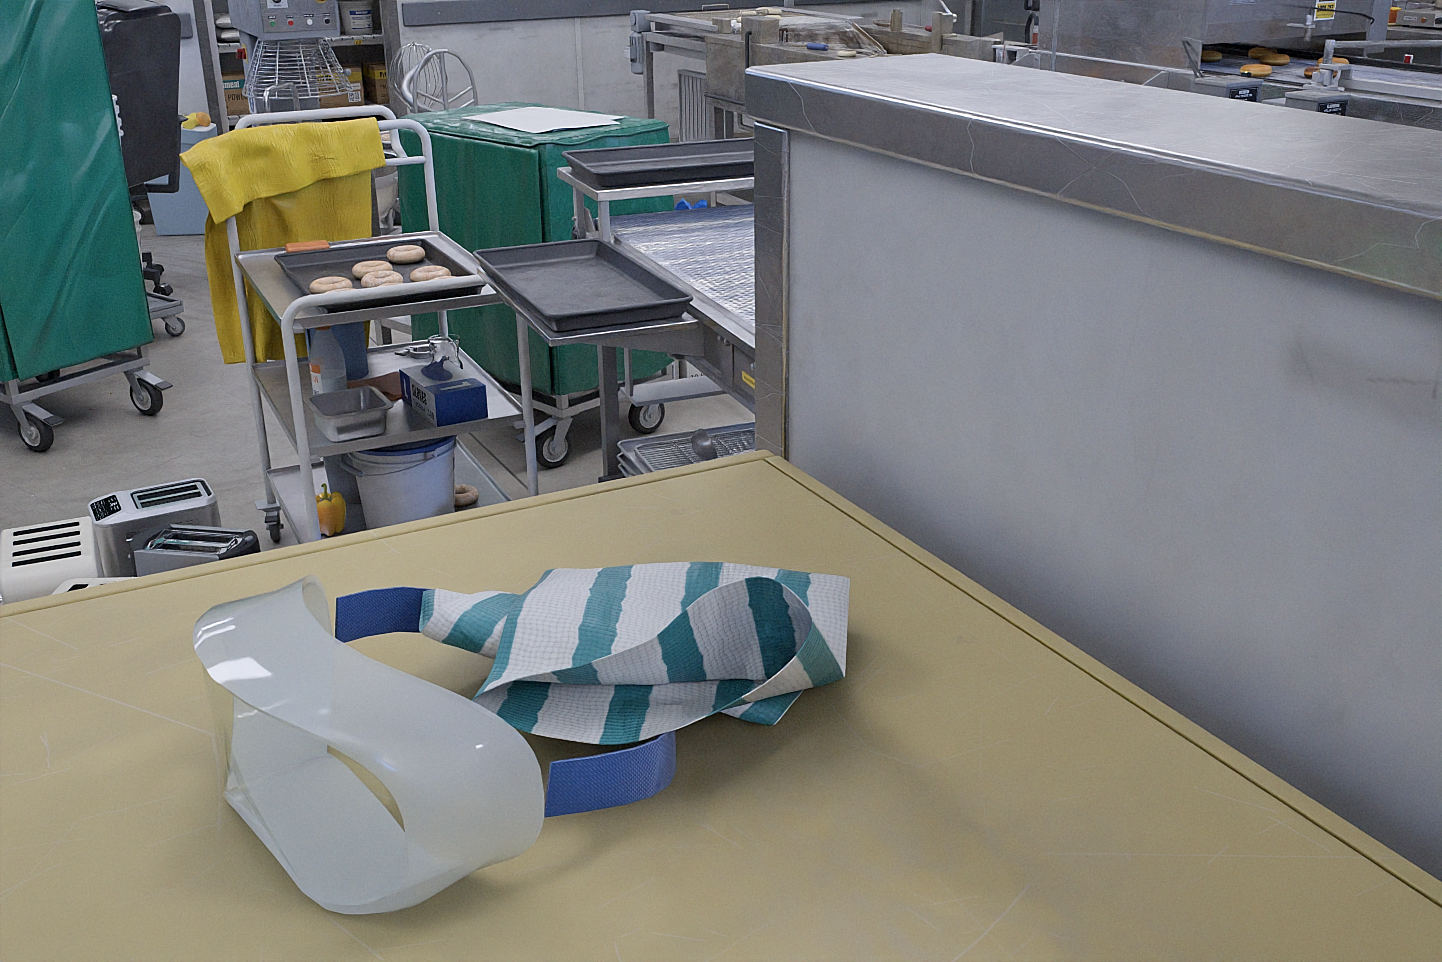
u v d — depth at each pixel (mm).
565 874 482
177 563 3168
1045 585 684
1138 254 587
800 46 5937
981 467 712
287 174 3399
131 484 4066
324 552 719
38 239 4146
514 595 600
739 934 454
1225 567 576
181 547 3306
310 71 6429
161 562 3175
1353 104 3683
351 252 3383
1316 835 498
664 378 4335
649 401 3036
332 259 3365
